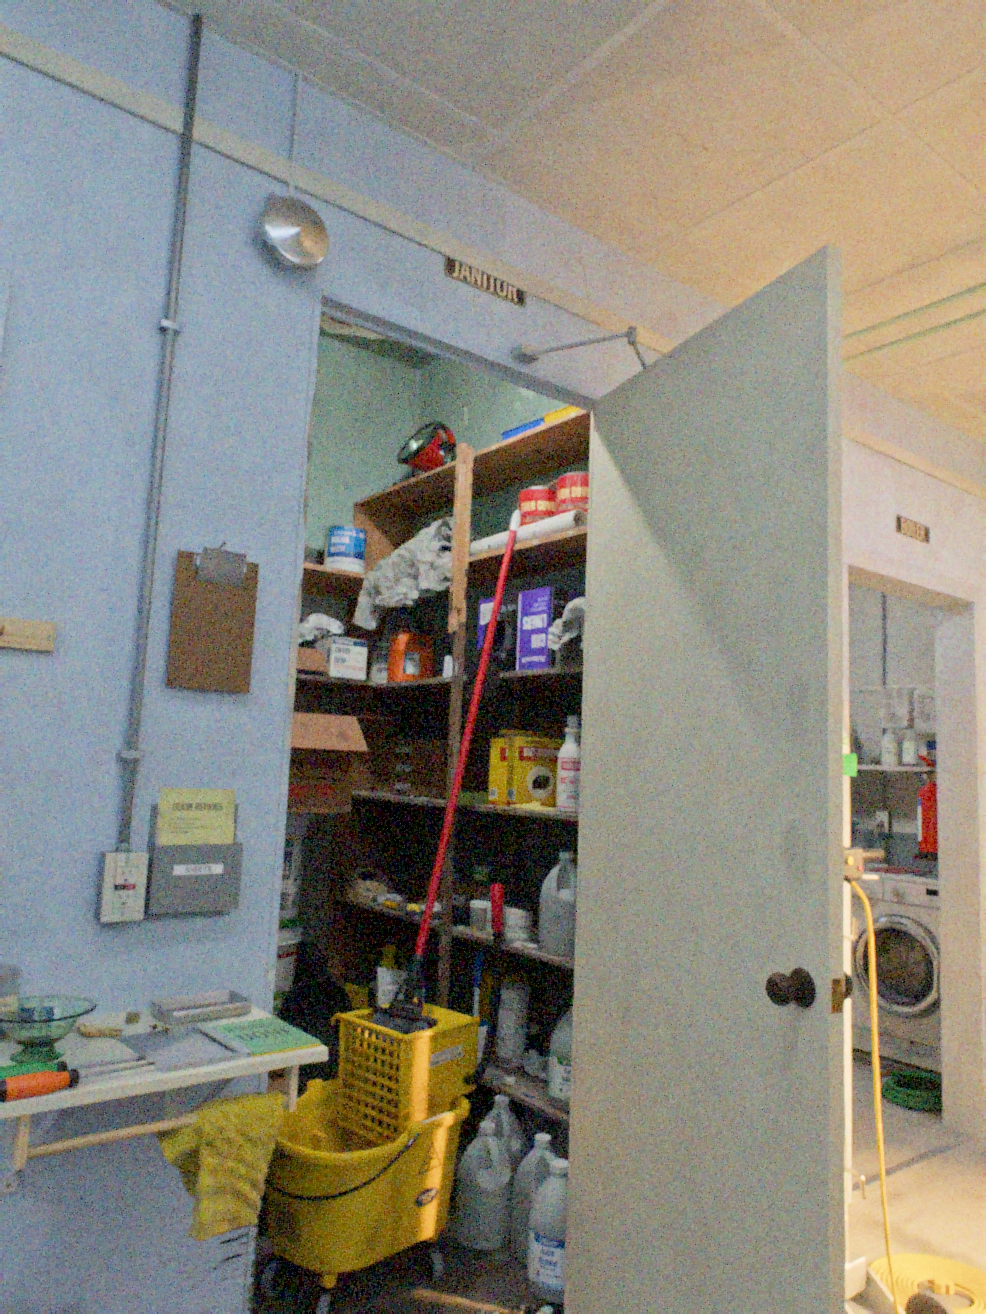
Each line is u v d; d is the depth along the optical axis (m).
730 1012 1.721
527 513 3.199
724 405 1.904
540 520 3.177
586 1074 2.168
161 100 1.742
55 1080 1.204
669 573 2.035
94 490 1.628
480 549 3.268
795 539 1.673
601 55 1.846
